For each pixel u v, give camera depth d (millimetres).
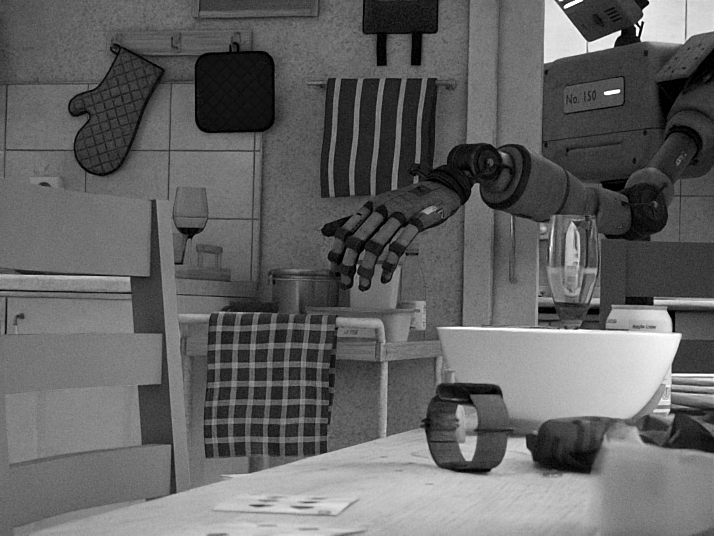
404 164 4162
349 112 4192
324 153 4201
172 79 4356
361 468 1206
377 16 4217
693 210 6287
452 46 4202
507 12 4216
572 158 4721
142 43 4361
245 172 4300
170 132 4347
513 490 1081
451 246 4190
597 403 1537
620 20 4561
